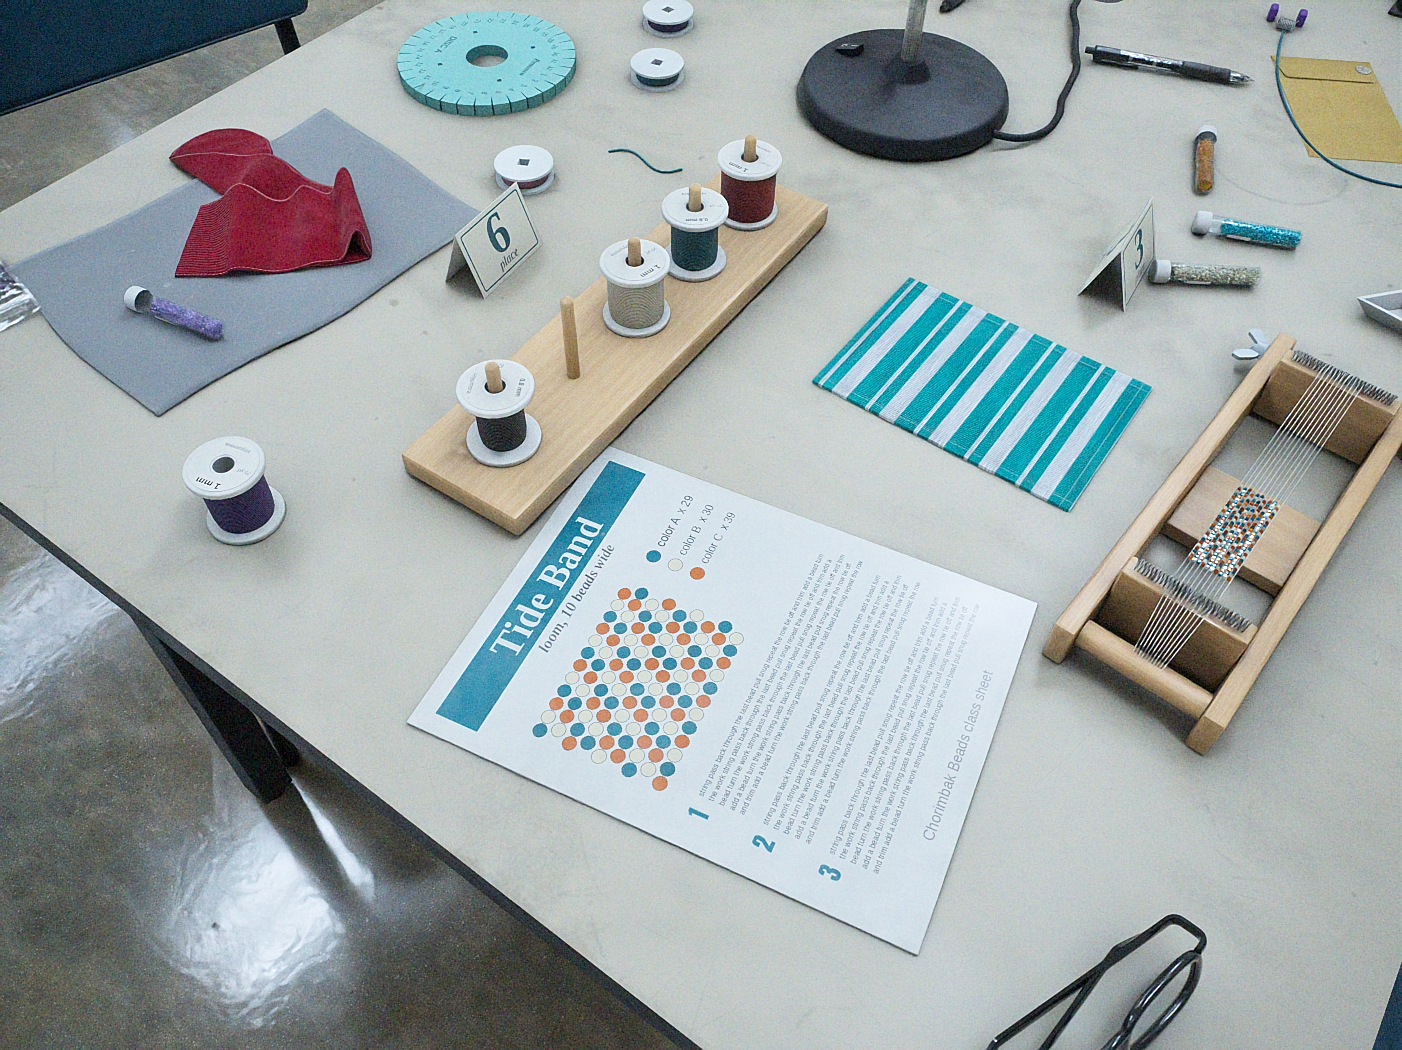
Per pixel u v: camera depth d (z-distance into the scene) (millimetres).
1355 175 911
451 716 600
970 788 580
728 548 671
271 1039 1195
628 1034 1204
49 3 1102
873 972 526
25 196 2056
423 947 1255
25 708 1426
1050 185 898
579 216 864
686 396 750
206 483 637
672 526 680
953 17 1053
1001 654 630
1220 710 578
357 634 633
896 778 583
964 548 677
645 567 662
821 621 641
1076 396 752
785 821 568
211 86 2283
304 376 755
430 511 687
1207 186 889
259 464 647
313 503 689
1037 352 777
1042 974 527
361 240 812
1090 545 680
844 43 975
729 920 539
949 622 642
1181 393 759
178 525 677
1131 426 740
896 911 541
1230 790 585
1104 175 907
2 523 1603
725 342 782
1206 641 597
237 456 650
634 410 725
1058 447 724
